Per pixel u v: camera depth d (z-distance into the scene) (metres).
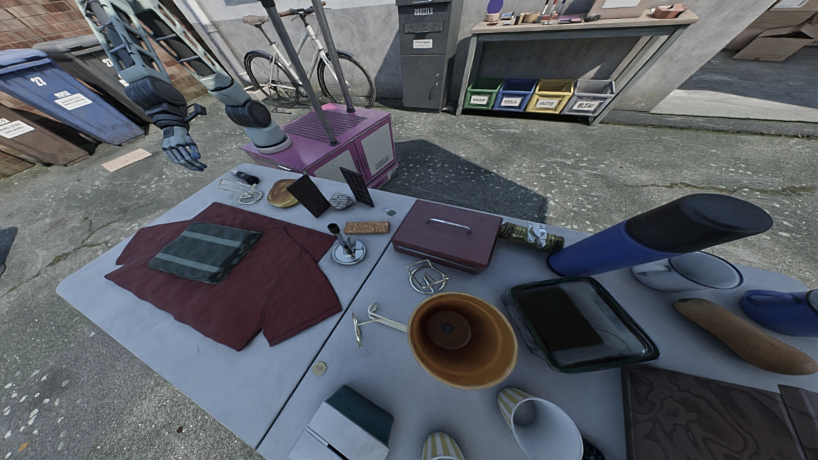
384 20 2.027
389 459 0.288
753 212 0.202
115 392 0.957
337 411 0.263
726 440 0.201
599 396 0.307
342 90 1.143
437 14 1.581
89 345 1.104
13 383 1.025
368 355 0.368
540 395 0.314
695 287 0.335
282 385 0.354
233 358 0.387
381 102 2.700
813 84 1.956
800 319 0.300
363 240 0.526
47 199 2.043
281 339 0.394
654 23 1.260
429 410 0.316
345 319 0.410
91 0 0.439
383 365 0.357
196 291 0.457
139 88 0.465
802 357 0.272
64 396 0.968
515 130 1.978
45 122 2.514
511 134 1.942
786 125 1.640
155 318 0.451
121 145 2.669
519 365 0.338
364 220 0.567
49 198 2.051
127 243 0.603
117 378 0.992
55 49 2.014
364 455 0.237
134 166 2.285
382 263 0.479
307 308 0.428
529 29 1.468
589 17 1.357
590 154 1.655
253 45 2.768
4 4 2.066
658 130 1.759
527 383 0.324
